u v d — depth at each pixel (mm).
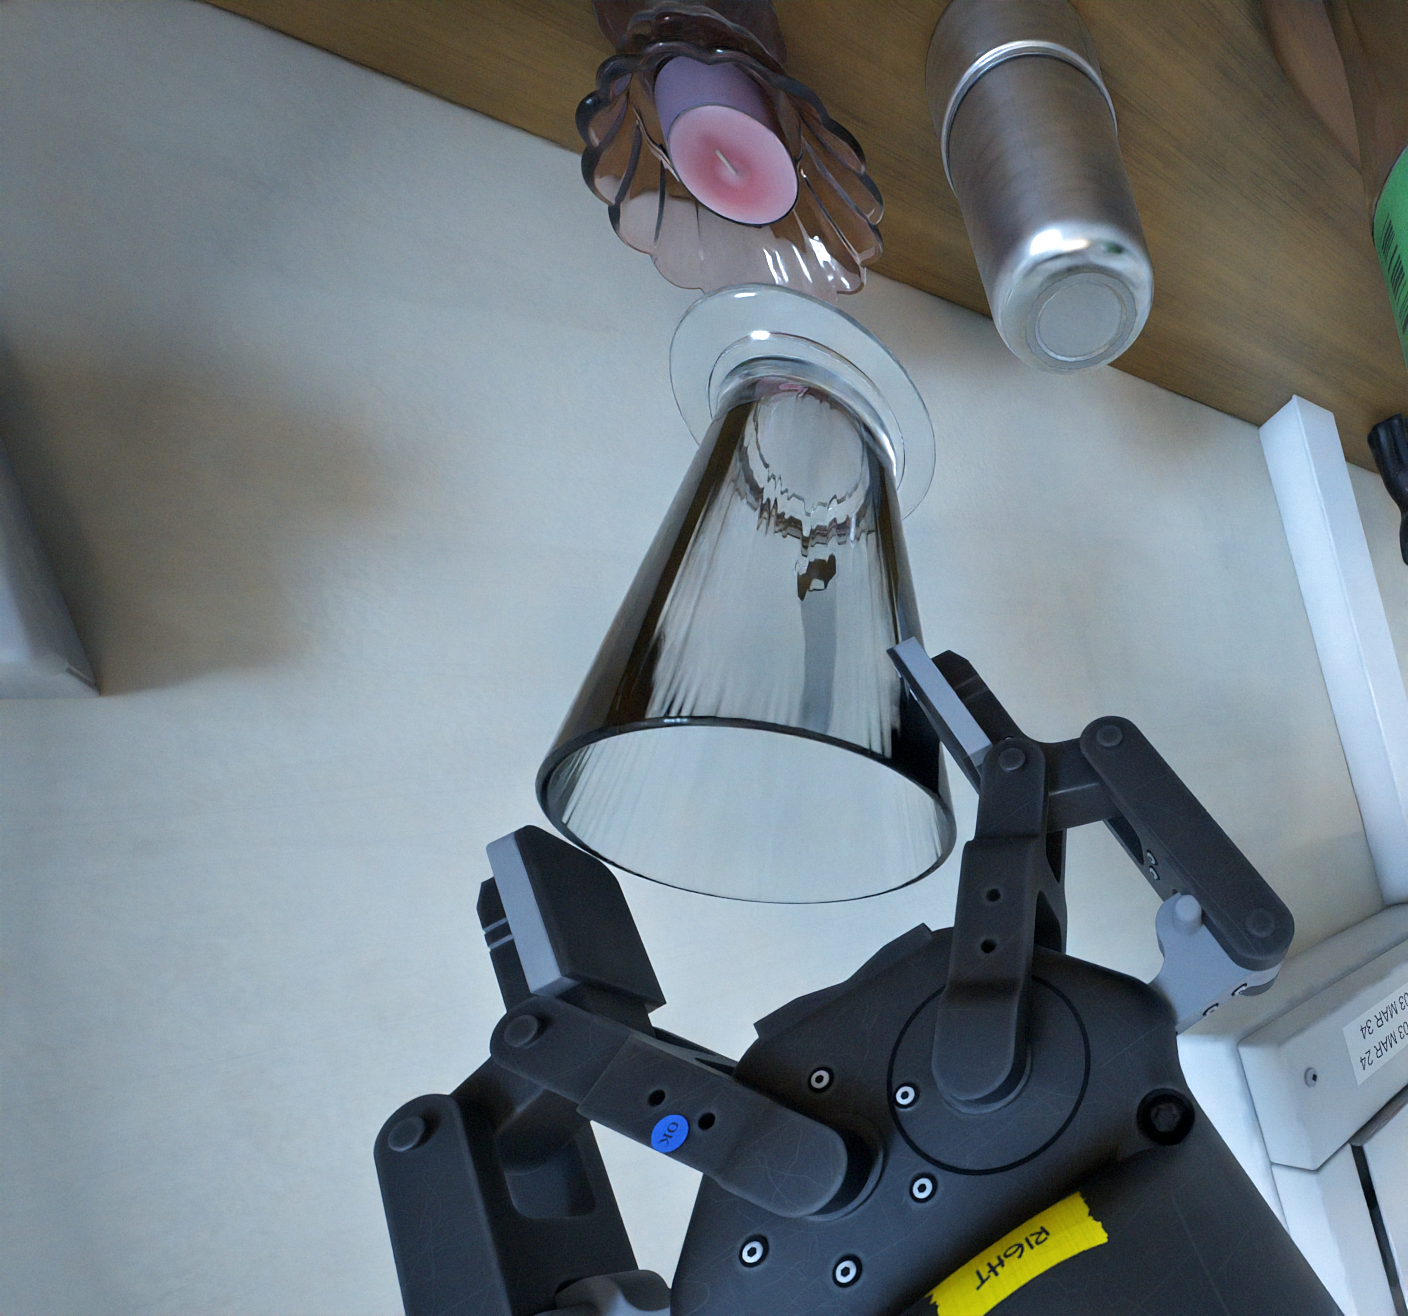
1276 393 488
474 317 220
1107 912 358
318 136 202
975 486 341
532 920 115
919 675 136
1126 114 281
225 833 172
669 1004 228
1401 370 502
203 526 177
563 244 239
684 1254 95
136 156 178
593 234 245
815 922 262
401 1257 93
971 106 232
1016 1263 71
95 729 162
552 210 238
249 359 186
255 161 192
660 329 256
